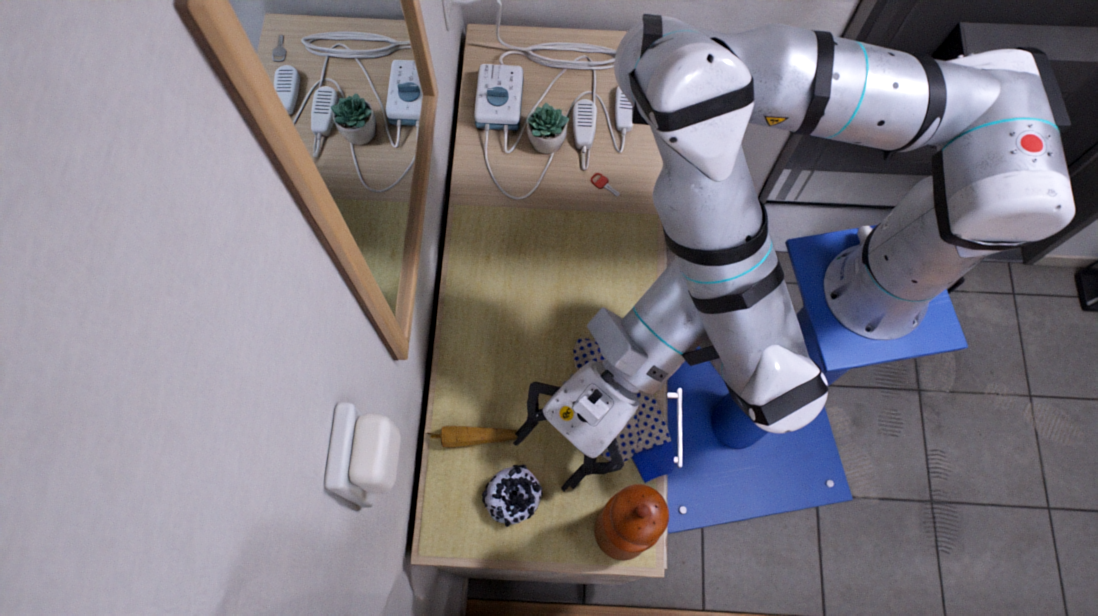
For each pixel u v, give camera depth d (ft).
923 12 5.344
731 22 4.782
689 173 2.601
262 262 1.807
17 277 1.004
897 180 7.356
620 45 2.838
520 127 4.525
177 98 1.384
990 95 2.882
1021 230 2.904
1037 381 7.291
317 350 2.250
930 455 7.048
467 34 4.739
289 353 2.017
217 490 1.628
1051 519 6.880
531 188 4.393
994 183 2.803
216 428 1.607
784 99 2.701
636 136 4.513
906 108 2.787
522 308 4.143
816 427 7.072
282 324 1.956
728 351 3.042
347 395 2.597
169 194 1.371
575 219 4.322
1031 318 7.499
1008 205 2.766
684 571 6.690
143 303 1.304
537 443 3.903
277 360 1.934
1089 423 7.164
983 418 7.168
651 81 2.468
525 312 4.135
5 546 1.009
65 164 1.087
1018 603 6.640
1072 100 6.155
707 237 2.721
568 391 3.541
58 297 1.086
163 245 1.359
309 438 2.218
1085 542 6.813
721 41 2.630
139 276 1.288
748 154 6.130
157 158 1.326
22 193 1.006
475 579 6.649
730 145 2.516
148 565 1.366
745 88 2.411
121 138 1.218
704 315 3.001
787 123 2.801
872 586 6.669
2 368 0.985
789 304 2.999
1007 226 2.877
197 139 1.465
